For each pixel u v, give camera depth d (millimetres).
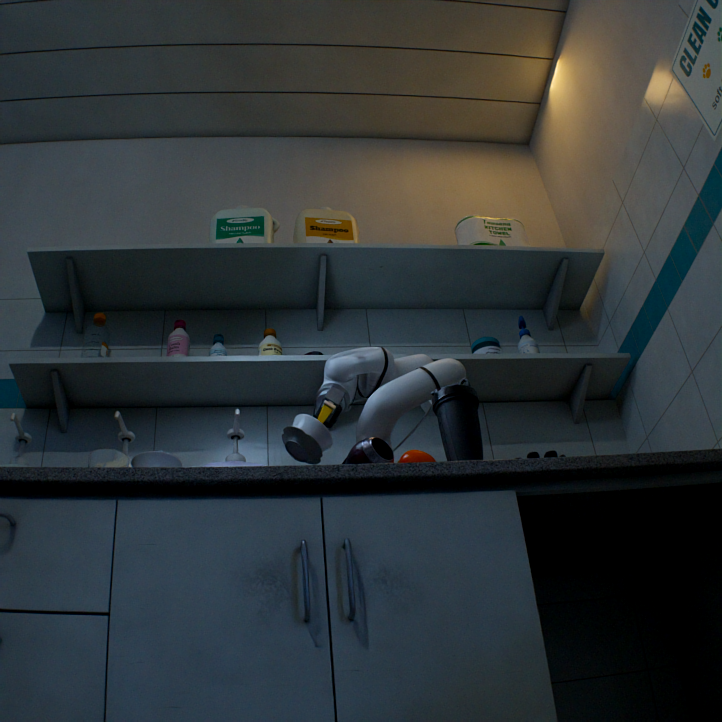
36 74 2527
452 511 1399
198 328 2282
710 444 1726
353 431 2118
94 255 2102
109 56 2512
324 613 1266
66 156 2723
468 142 2949
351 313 2365
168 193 2636
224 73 2623
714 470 1516
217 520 1349
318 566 1315
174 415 2098
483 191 2779
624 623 1842
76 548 1289
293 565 1312
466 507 1406
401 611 1278
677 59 1788
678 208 1851
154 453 1455
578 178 2509
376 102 2777
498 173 2851
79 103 2651
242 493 1405
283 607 1266
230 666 1197
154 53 2525
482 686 1209
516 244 2367
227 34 2498
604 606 1867
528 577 1332
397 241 2582
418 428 2141
